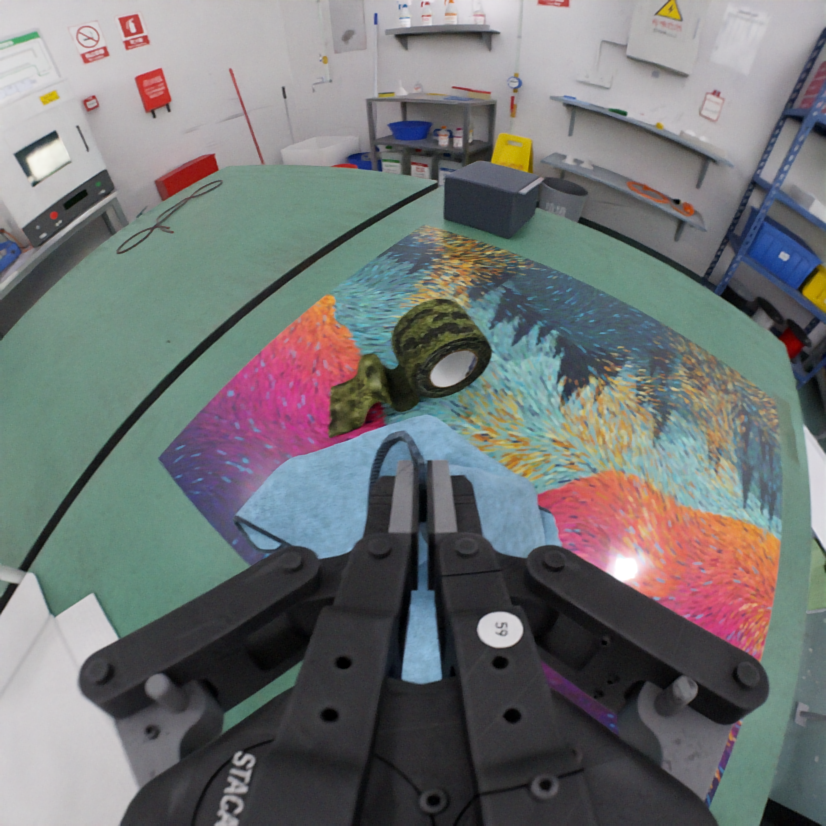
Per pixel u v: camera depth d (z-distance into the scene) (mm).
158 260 486
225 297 388
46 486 246
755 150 789
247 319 359
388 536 74
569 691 157
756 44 436
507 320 336
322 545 221
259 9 1259
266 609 54
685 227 1420
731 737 102
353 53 1602
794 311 1152
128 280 464
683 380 289
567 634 63
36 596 174
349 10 1272
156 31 909
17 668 128
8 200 656
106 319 403
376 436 251
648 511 221
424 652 179
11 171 599
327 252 450
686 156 1103
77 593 187
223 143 1965
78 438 281
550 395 284
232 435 275
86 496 242
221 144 1957
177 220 594
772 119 619
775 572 167
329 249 450
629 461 246
